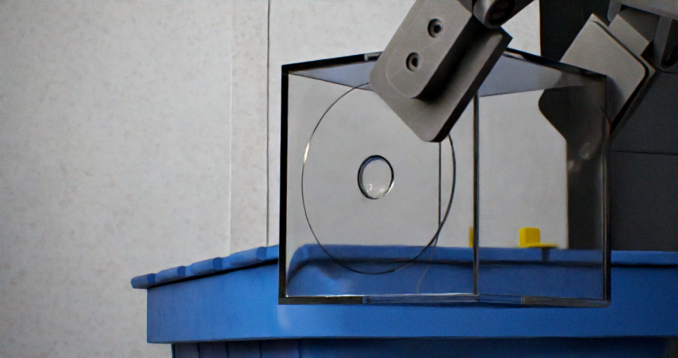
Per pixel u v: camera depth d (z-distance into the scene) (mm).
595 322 907
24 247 1253
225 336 963
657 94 1677
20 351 1243
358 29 1359
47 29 1277
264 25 1331
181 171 1298
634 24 514
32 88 1268
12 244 1250
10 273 1247
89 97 1282
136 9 1301
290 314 864
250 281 914
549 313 898
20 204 1255
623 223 1650
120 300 1272
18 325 1244
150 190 1289
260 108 1322
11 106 1261
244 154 1314
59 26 1280
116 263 1274
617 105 513
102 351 1263
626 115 515
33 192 1260
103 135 1282
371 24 1363
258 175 1316
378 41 1363
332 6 1354
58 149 1269
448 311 878
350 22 1357
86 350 1259
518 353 912
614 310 912
